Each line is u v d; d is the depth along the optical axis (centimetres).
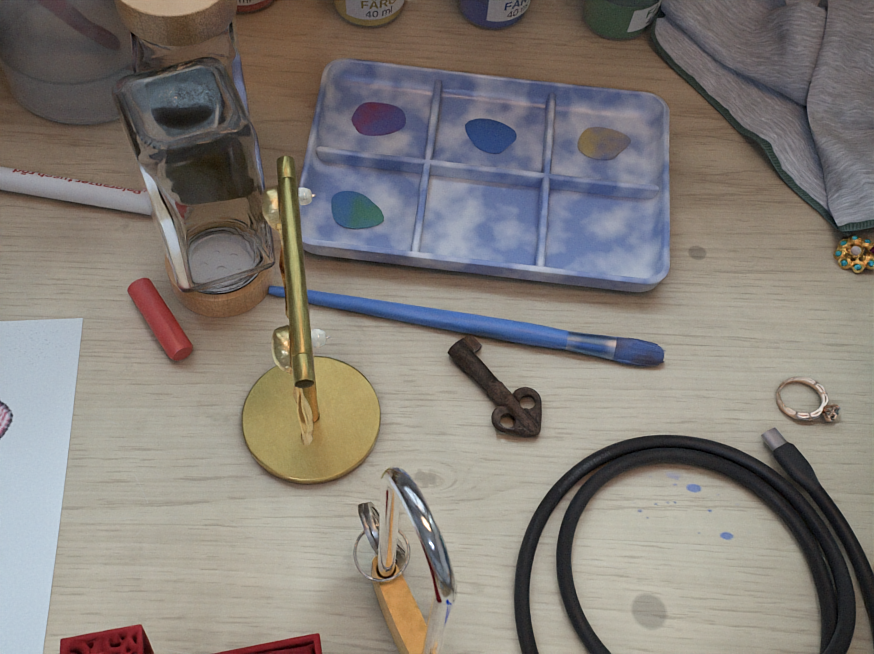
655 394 46.1
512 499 43.1
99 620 39.8
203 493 42.6
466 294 48.2
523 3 56.0
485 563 41.7
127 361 45.5
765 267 49.9
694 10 56.9
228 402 44.7
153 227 49.2
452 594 28.5
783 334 48.0
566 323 47.7
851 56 53.8
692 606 41.3
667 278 49.3
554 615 40.8
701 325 48.0
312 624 40.1
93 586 40.5
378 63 53.3
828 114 53.3
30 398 44.3
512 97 53.9
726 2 57.8
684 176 52.6
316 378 45.0
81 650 31.9
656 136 52.8
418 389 45.5
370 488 43.0
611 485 43.7
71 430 43.7
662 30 57.5
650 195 50.8
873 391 46.7
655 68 56.3
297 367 31.4
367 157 50.6
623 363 46.8
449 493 43.1
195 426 44.1
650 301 48.6
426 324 46.9
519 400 45.0
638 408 45.6
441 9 57.8
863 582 41.7
